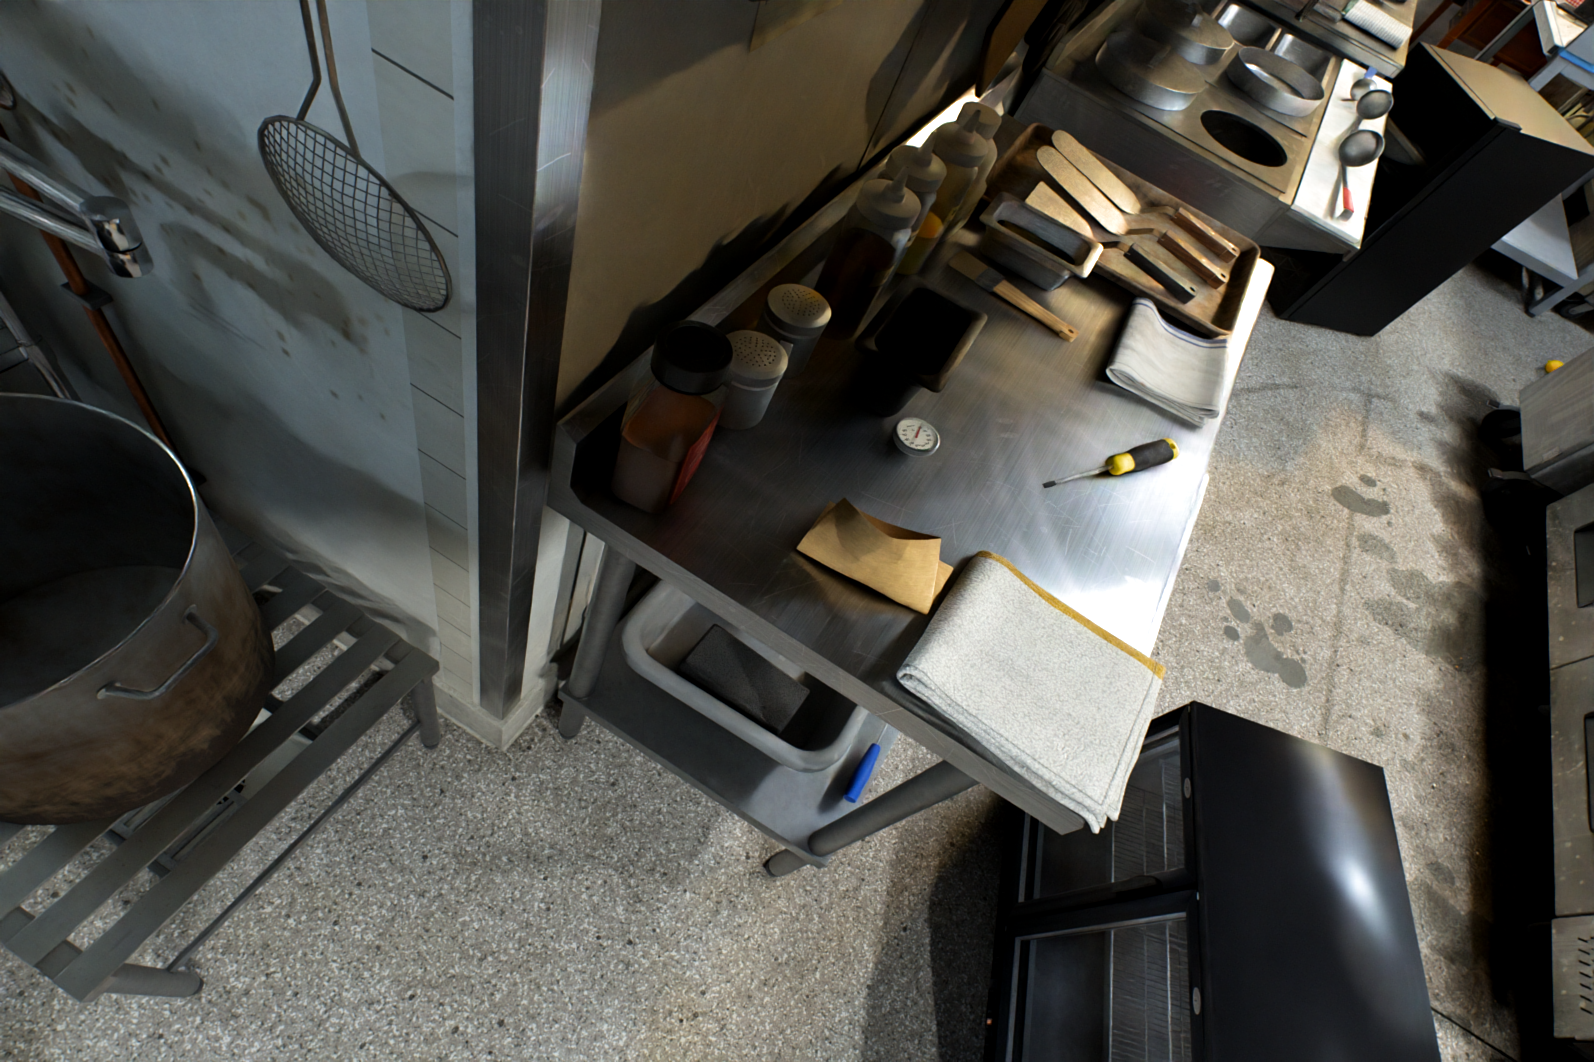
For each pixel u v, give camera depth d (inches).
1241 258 56.83
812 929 58.68
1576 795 75.29
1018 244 46.38
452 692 55.73
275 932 50.13
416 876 53.78
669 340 26.41
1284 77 84.66
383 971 50.54
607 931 55.06
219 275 30.86
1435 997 69.33
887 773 66.80
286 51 20.77
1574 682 83.61
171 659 31.52
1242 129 78.48
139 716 31.98
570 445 28.90
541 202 20.41
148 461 35.00
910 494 36.33
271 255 28.03
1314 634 89.38
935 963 59.72
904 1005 57.60
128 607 42.61
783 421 36.65
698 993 54.54
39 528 39.10
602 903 55.90
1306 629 89.47
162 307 35.42
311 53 17.89
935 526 35.70
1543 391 114.57
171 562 43.85
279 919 50.54
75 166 30.38
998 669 31.78
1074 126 72.50
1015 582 34.06
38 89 27.86
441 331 26.24
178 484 35.30
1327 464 107.59
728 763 52.93
